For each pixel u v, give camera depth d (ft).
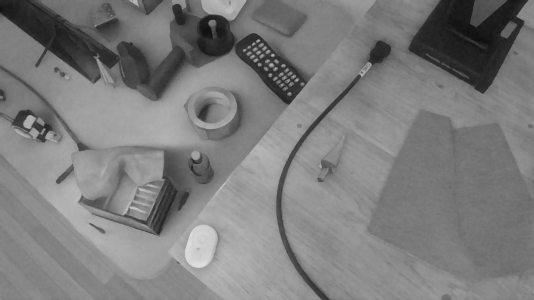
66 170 2.500
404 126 2.059
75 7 3.188
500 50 2.132
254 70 2.883
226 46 2.914
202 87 2.828
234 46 2.979
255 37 2.895
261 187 1.931
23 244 4.796
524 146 1.998
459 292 1.707
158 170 2.211
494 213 1.843
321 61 2.905
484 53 2.123
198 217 1.874
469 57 2.112
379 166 1.967
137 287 4.569
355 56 2.256
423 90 2.151
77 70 2.905
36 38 3.052
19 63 2.959
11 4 3.223
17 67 2.943
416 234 1.810
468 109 2.096
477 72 2.071
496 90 2.144
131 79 2.814
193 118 2.538
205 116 2.726
